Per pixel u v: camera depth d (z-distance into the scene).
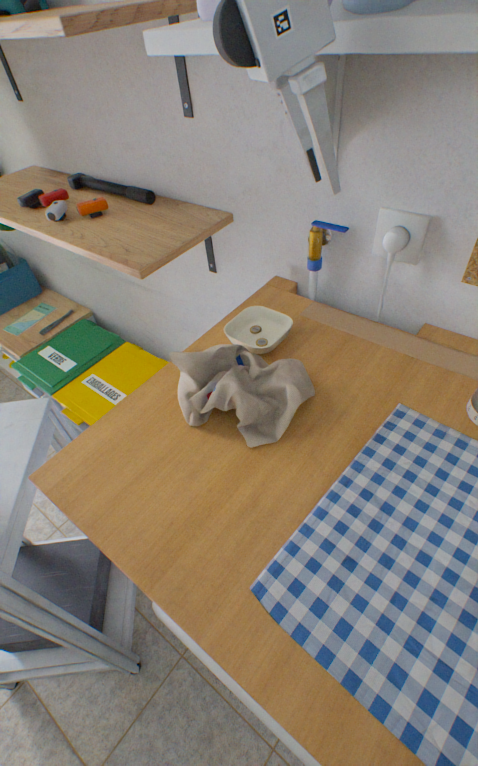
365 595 0.422
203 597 0.439
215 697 1.093
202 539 0.485
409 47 0.308
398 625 0.400
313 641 0.397
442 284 0.663
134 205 0.933
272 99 0.648
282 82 0.347
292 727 0.357
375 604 0.415
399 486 0.503
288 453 0.559
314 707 0.365
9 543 0.628
